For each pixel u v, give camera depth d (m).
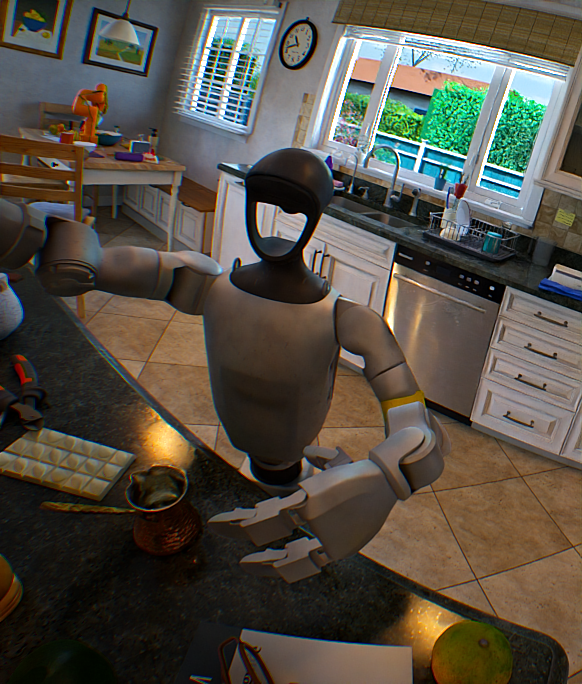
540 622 1.051
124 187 2.453
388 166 2.538
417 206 2.456
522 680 0.281
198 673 0.167
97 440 0.290
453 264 1.794
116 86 2.205
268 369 0.443
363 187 2.375
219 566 0.261
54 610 0.141
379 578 0.342
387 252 1.882
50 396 0.289
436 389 1.938
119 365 0.417
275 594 0.268
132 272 0.322
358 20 2.338
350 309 0.516
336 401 1.785
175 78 2.703
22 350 0.309
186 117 2.591
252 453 0.478
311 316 0.476
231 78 2.458
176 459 0.340
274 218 1.969
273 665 0.203
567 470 1.938
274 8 2.425
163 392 1.232
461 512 1.440
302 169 0.420
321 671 0.218
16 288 0.383
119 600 0.178
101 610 0.163
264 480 0.509
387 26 2.262
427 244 1.839
